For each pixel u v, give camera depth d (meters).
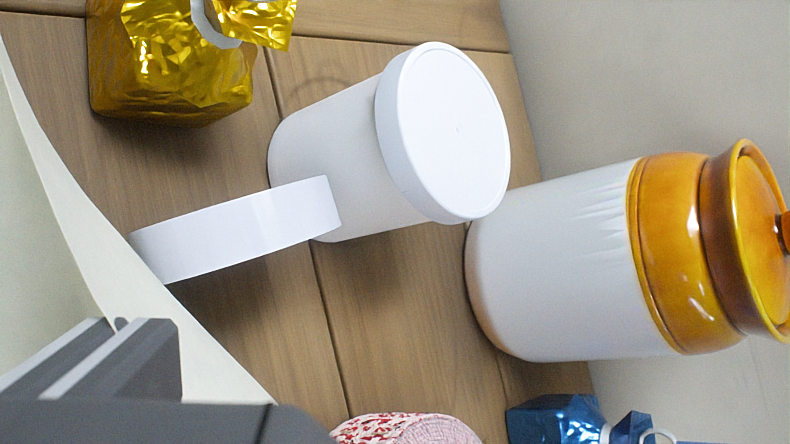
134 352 0.124
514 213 0.378
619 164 0.362
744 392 0.423
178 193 0.267
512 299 0.367
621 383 0.475
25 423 0.076
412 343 0.352
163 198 0.262
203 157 0.279
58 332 0.212
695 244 0.309
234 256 0.206
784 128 0.390
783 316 0.325
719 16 0.404
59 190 0.154
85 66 0.249
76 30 0.249
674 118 0.428
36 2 0.240
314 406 0.297
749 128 0.402
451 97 0.271
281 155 0.295
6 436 0.073
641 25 0.434
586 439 0.372
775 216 0.324
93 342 0.129
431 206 0.255
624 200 0.332
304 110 0.303
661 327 0.324
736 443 0.430
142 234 0.213
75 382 0.110
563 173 0.482
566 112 0.475
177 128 0.273
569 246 0.344
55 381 0.113
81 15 0.254
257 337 0.282
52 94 0.238
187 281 0.263
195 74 0.232
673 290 0.312
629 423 0.360
